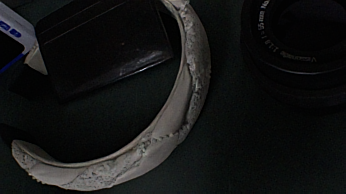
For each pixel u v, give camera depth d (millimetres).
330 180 150
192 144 186
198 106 182
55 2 297
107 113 222
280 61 123
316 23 129
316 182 152
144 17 210
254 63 145
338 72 115
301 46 130
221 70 197
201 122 189
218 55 202
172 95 174
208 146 182
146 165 179
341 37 125
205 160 180
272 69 127
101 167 175
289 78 126
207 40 202
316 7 131
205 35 197
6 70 291
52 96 251
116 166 172
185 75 174
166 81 211
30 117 253
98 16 221
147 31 211
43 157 208
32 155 203
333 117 160
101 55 224
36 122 248
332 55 120
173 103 170
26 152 211
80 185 182
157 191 185
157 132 169
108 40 221
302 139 162
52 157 224
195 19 191
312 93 129
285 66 121
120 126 213
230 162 173
